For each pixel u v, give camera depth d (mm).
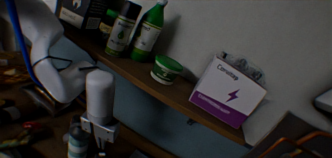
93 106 309
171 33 515
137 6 356
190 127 594
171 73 392
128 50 455
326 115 423
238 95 342
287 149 484
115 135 381
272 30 406
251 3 405
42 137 464
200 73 524
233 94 346
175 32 510
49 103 598
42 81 246
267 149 485
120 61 403
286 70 423
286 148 484
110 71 634
